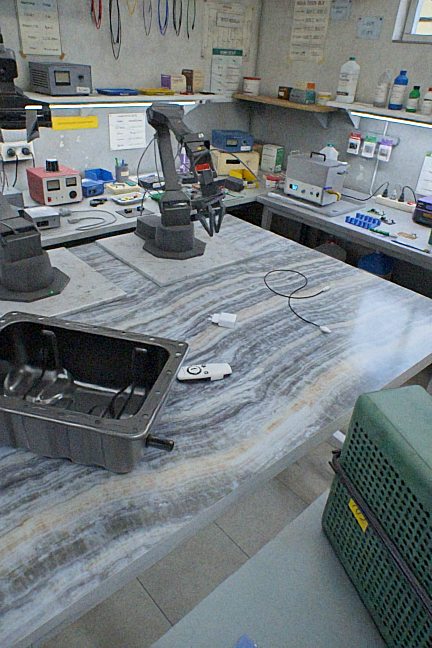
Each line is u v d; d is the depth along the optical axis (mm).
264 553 780
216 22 2746
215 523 1678
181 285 1350
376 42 2469
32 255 1223
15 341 904
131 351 872
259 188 2723
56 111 2342
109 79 2456
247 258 1533
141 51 2510
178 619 1391
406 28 2432
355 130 2687
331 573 758
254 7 2883
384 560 645
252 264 1514
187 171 2800
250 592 723
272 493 1807
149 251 1499
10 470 745
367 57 2528
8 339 887
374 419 639
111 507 699
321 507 867
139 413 691
